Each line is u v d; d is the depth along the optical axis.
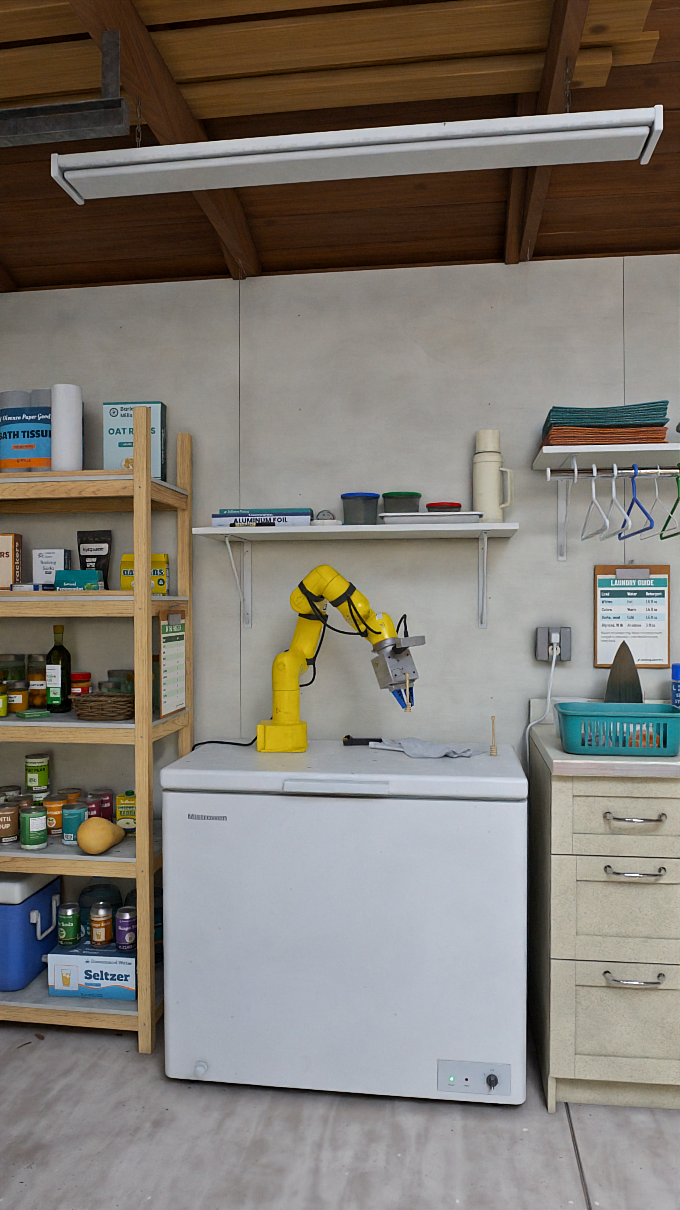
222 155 1.631
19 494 2.340
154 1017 2.330
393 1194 1.745
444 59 1.860
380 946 2.051
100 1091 2.121
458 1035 2.027
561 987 1.999
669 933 1.971
